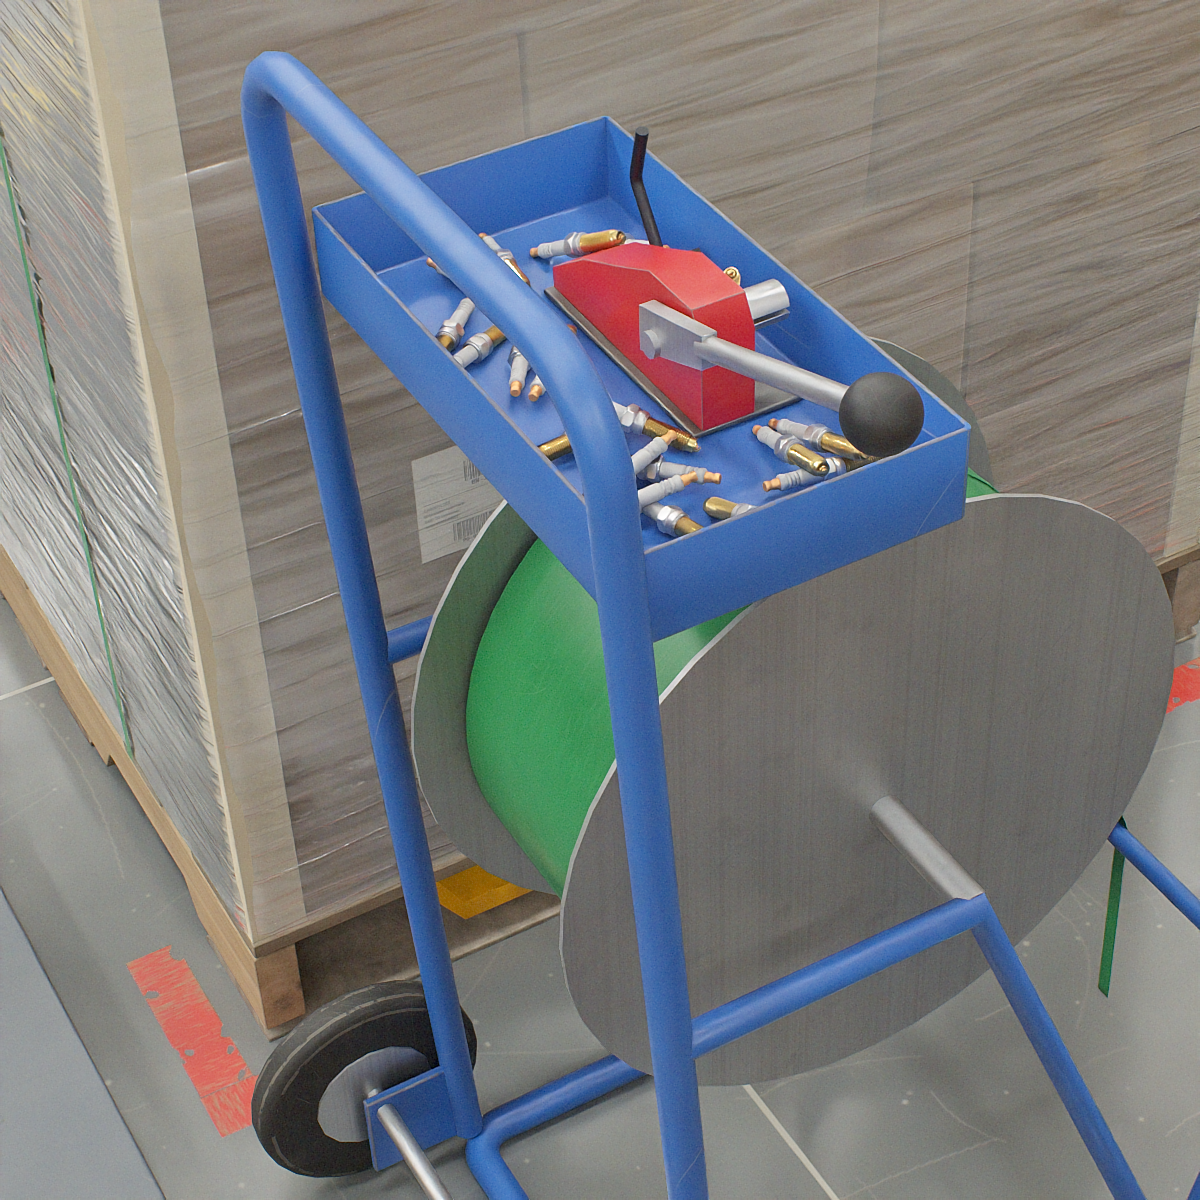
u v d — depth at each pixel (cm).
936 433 132.7
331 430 158.1
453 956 225.3
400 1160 205.2
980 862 168.4
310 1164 203.0
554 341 116.0
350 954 224.5
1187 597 250.5
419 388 142.0
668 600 125.4
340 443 159.2
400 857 184.6
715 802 150.7
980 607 152.9
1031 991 160.0
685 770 147.6
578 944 151.8
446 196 152.3
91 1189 197.0
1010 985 158.4
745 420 140.0
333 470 160.2
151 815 231.6
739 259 145.7
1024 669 158.7
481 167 152.4
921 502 130.9
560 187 156.3
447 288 151.4
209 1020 221.3
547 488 129.7
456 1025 197.8
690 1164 151.0
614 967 154.9
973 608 152.6
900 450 118.1
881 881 163.9
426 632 172.8
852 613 147.2
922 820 162.4
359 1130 203.3
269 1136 198.6
